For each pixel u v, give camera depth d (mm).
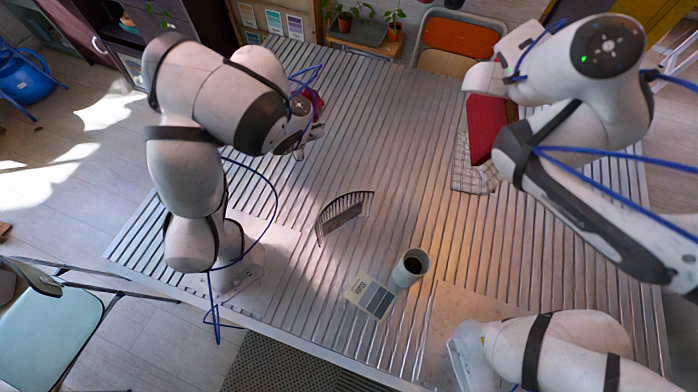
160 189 445
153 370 1462
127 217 1842
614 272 943
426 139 1188
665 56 2567
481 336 713
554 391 456
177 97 387
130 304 1605
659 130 2184
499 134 414
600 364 417
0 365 1076
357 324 869
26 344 1099
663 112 2267
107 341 1521
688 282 261
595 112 351
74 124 2186
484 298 896
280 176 1118
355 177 1103
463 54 1511
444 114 1265
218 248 629
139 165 2021
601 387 399
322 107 1265
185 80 376
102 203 1886
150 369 1464
